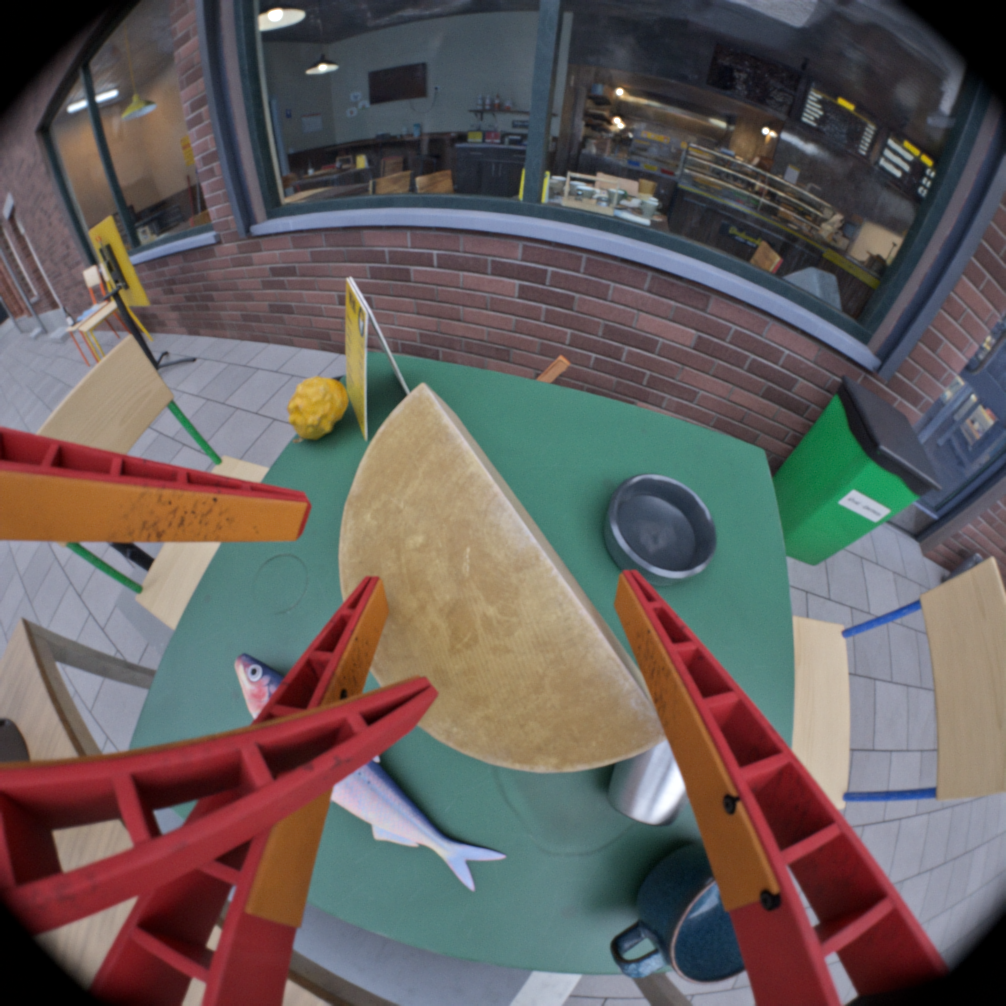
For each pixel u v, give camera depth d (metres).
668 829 0.190
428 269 1.176
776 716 0.236
